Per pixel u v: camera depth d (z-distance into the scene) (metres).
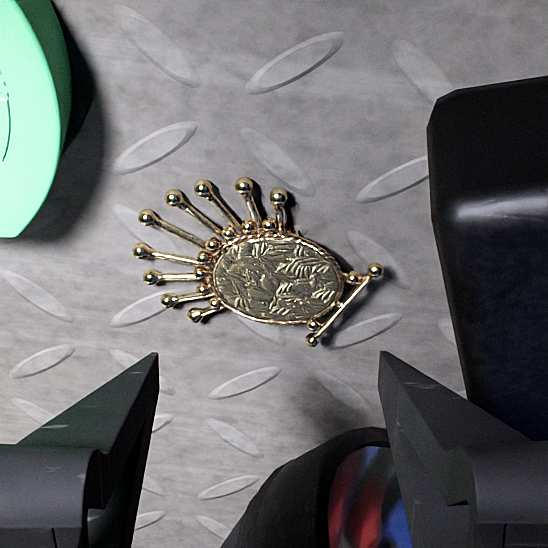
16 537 0.194
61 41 0.264
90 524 0.238
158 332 0.347
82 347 0.355
